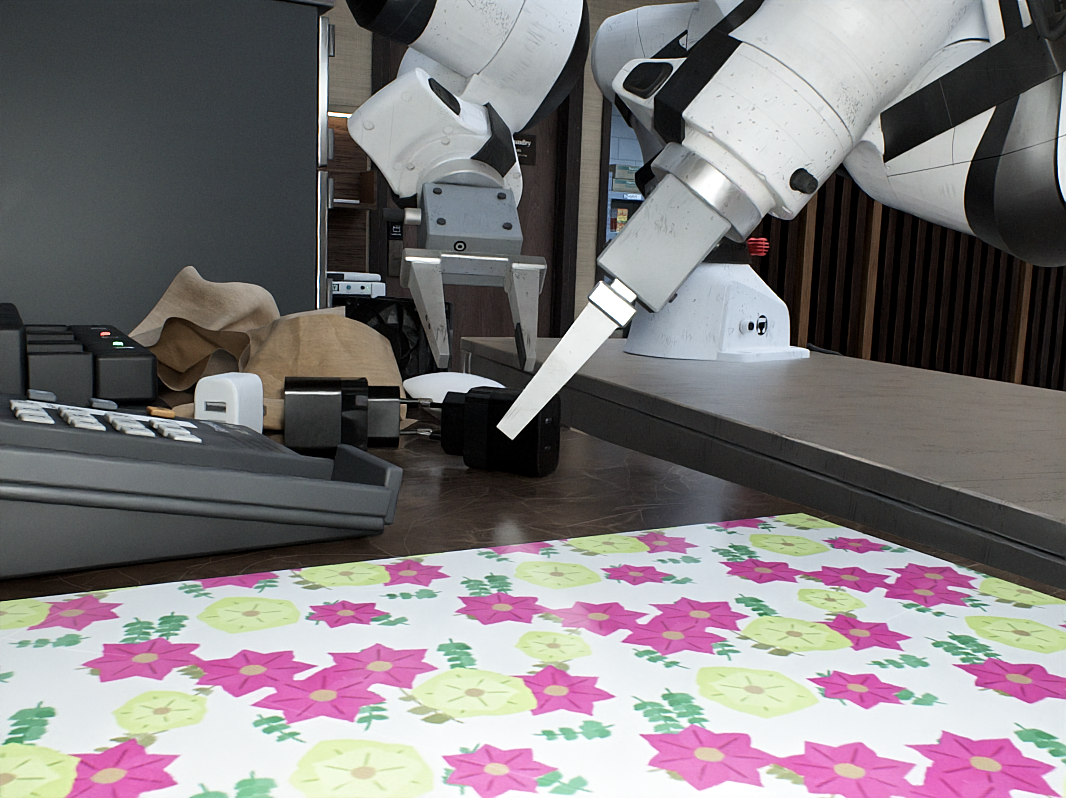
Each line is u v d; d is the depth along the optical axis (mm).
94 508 349
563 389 975
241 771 221
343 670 277
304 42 1064
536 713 255
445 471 551
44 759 223
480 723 248
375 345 737
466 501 485
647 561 390
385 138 684
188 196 1030
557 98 756
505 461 545
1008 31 445
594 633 312
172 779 217
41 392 489
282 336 733
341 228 4319
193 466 362
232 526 376
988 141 466
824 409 746
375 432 582
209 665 277
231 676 270
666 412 770
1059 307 2946
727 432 687
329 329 723
